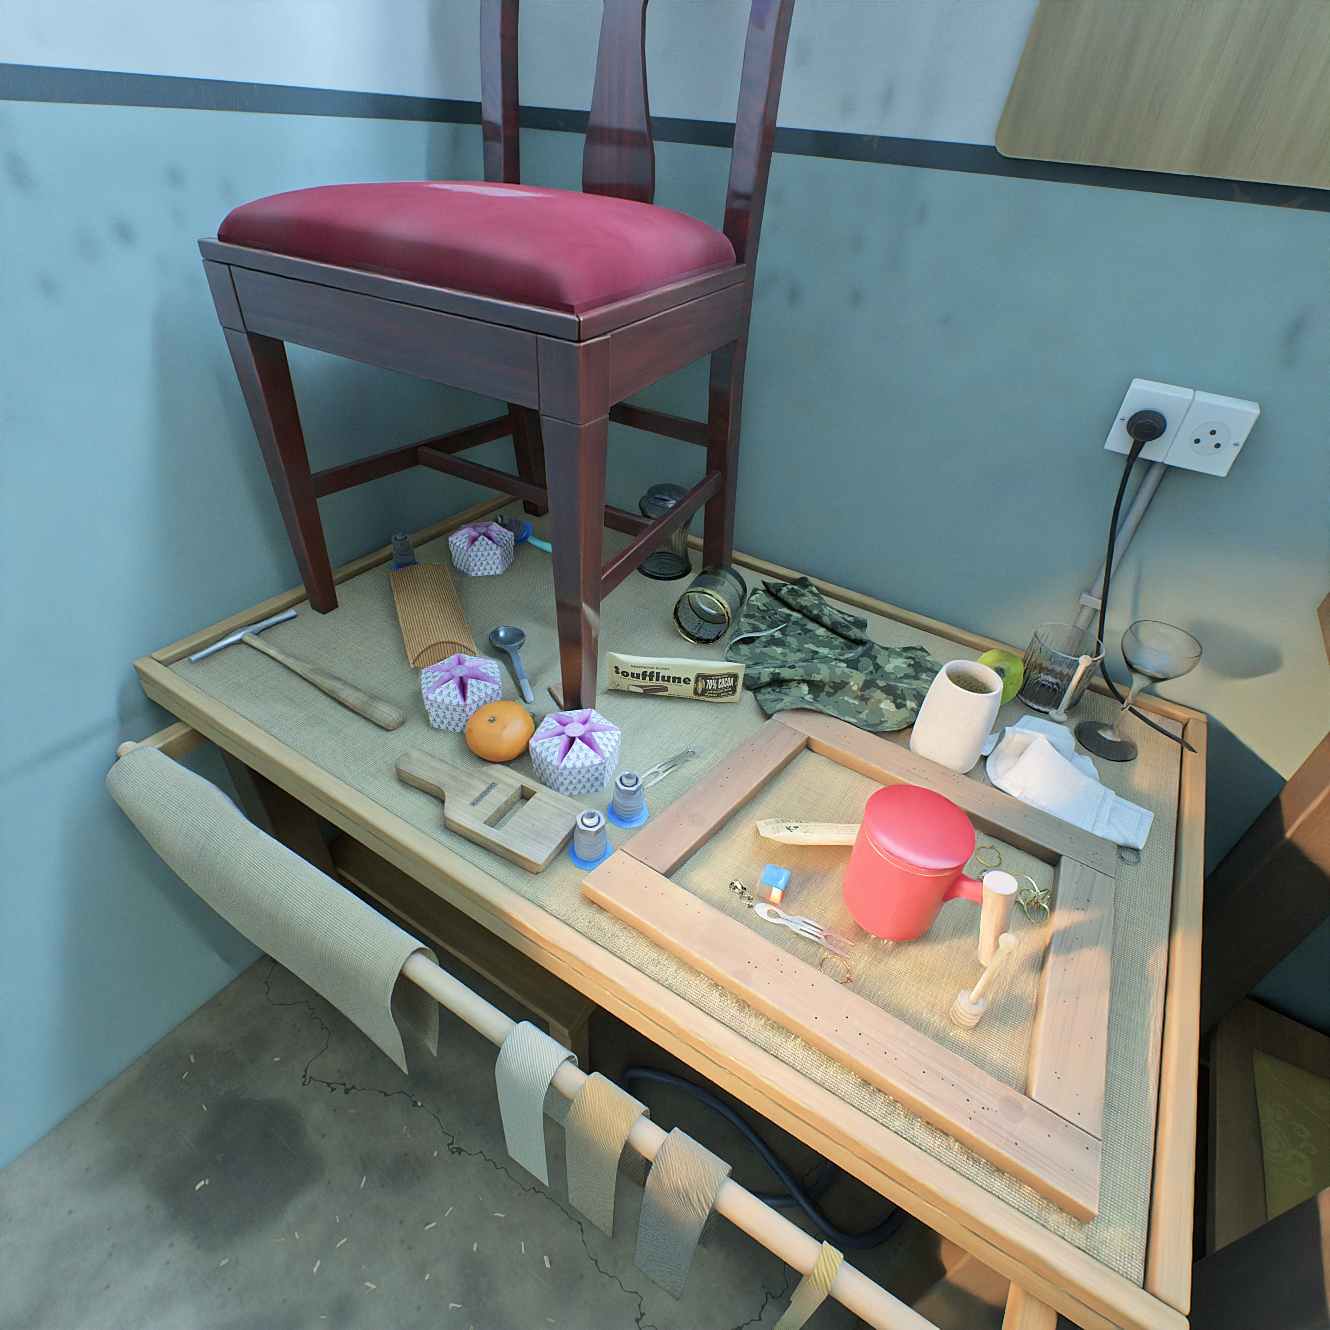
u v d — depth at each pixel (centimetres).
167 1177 95.8
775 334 96.5
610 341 57.0
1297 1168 84.6
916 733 79.9
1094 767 78.3
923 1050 52.8
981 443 89.5
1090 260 75.1
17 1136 95.2
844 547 106.5
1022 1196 47.5
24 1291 85.6
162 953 104.3
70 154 64.3
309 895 68.6
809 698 87.6
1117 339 77.1
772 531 111.8
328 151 83.0
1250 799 93.2
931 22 72.5
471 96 95.8
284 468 82.0
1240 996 94.6
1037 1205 47.2
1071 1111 50.1
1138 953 62.8
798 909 64.1
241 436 86.8
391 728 77.9
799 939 61.7
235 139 74.7
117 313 71.7
